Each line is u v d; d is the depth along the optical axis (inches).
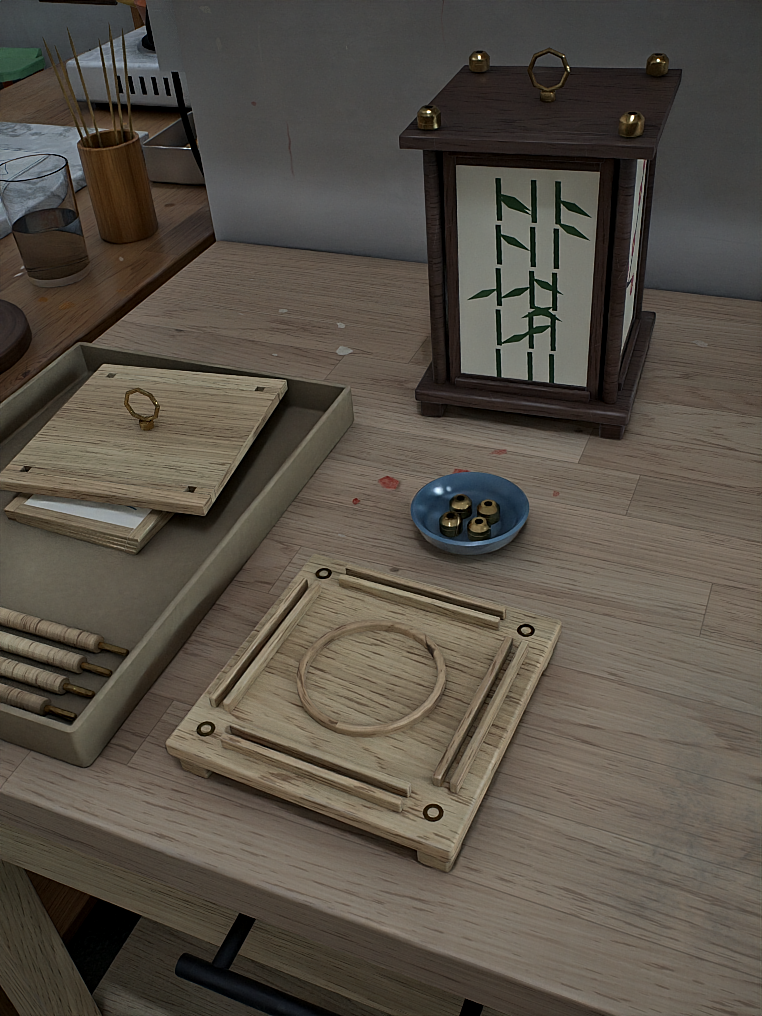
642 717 19.73
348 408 28.11
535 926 16.54
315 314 34.06
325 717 18.87
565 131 23.06
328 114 34.76
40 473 25.85
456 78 26.97
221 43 34.73
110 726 20.13
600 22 29.55
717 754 18.92
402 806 17.34
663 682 20.38
